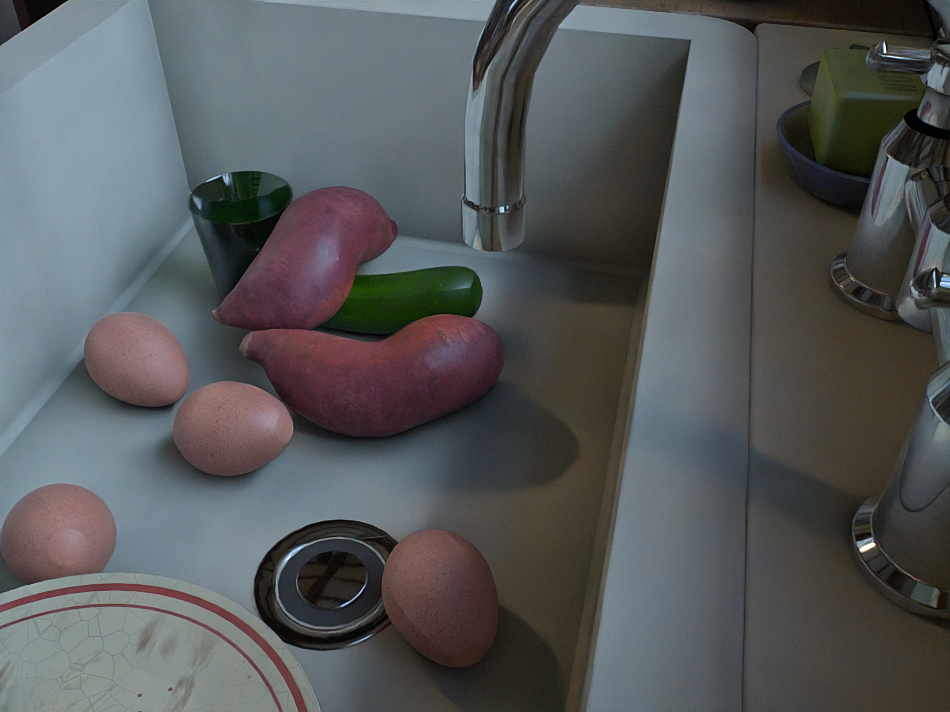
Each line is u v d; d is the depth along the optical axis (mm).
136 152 763
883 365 411
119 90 730
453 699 507
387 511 604
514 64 330
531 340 732
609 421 666
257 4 732
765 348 419
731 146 557
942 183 382
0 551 579
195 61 773
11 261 635
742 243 481
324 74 755
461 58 722
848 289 441
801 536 341
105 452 642
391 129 771
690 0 731
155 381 643
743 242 482
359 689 511
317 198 687
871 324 432
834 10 716
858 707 291
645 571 329
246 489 617
